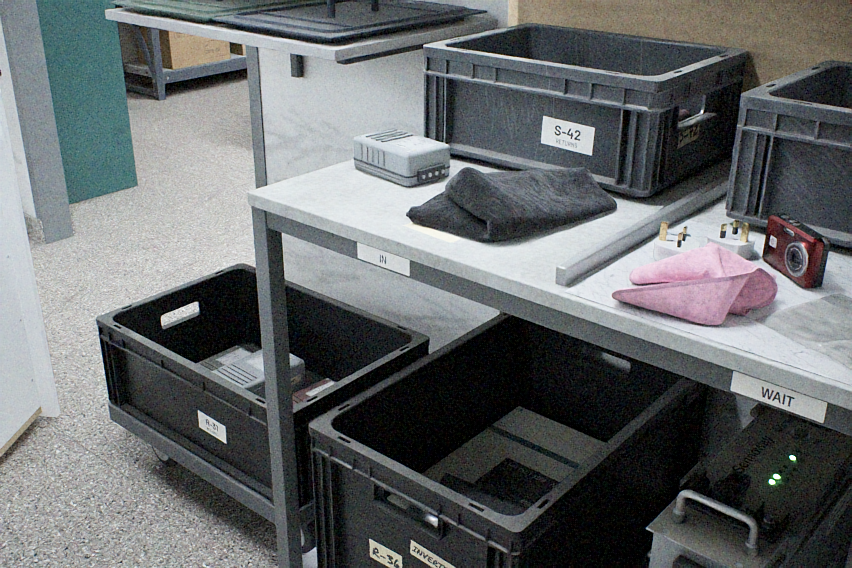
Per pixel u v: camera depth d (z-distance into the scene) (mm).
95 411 2306
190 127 4776
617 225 1196
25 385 2165
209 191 3850
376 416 1542
